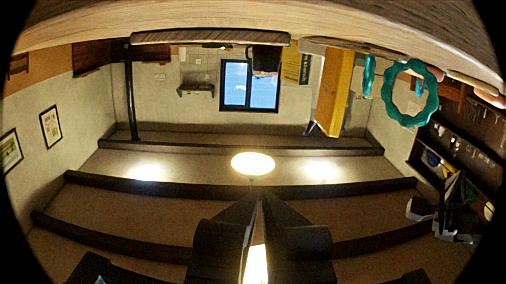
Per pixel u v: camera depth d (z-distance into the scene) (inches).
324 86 13.33
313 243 3.12
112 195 84.69
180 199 90.28
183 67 135.90
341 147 136.70
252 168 71.16
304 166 122.70
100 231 64.39
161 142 126.91
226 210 4.41
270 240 4.72
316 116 14.56
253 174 72.71
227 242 3.11
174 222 77.39
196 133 153.30
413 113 108.41
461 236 11.66
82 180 84.73
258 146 131.58
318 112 14.22
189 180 103.63
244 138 151.27
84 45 92.55
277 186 96.35
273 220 4.21
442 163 82.00
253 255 40.66
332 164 125.89
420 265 54.81
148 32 9.86
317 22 4.02
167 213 81.30
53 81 72.29
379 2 2.35
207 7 3.01
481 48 2.60
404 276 2.47
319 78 16.20
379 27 2.84
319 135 162.20
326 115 12.83
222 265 2.89
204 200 91.58
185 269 58.56
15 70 42.71
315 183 108.01
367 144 154.27
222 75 144.69
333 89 11.95
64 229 53.98
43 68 63.14
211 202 90.87
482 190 50.04
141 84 137.58
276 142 148.79
